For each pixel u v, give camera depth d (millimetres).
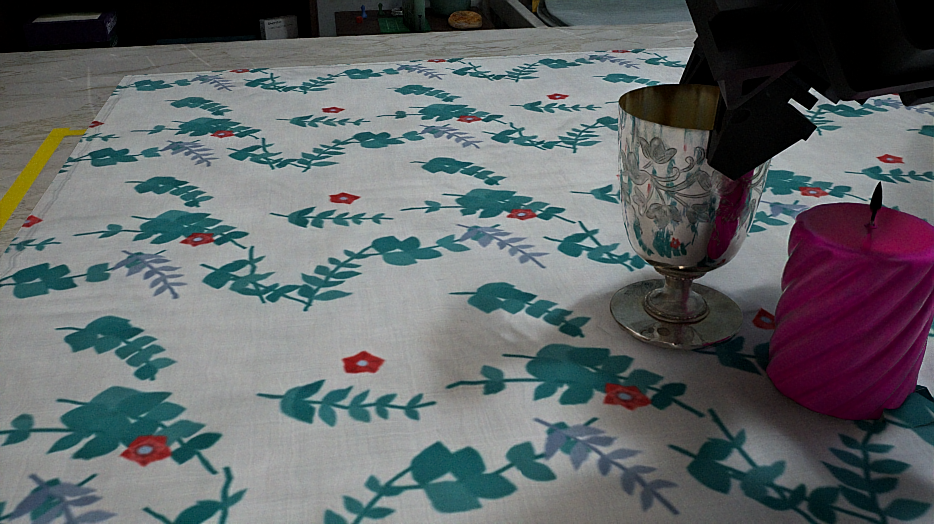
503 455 411
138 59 1105
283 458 410
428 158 771
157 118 881
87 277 573
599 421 433
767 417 435
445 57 1101
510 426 430
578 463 405
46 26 2214
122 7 2491
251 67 1063
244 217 659
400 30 2277
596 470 401
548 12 2312
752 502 381
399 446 417
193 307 537
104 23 2242
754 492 387
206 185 717
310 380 466
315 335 507
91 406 446
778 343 451
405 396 453
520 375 468
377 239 623
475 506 380
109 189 711
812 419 433
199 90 971
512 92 955
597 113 886
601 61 1076
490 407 444
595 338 501
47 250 610
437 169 747
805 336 429
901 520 370
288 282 566
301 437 423
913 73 293
